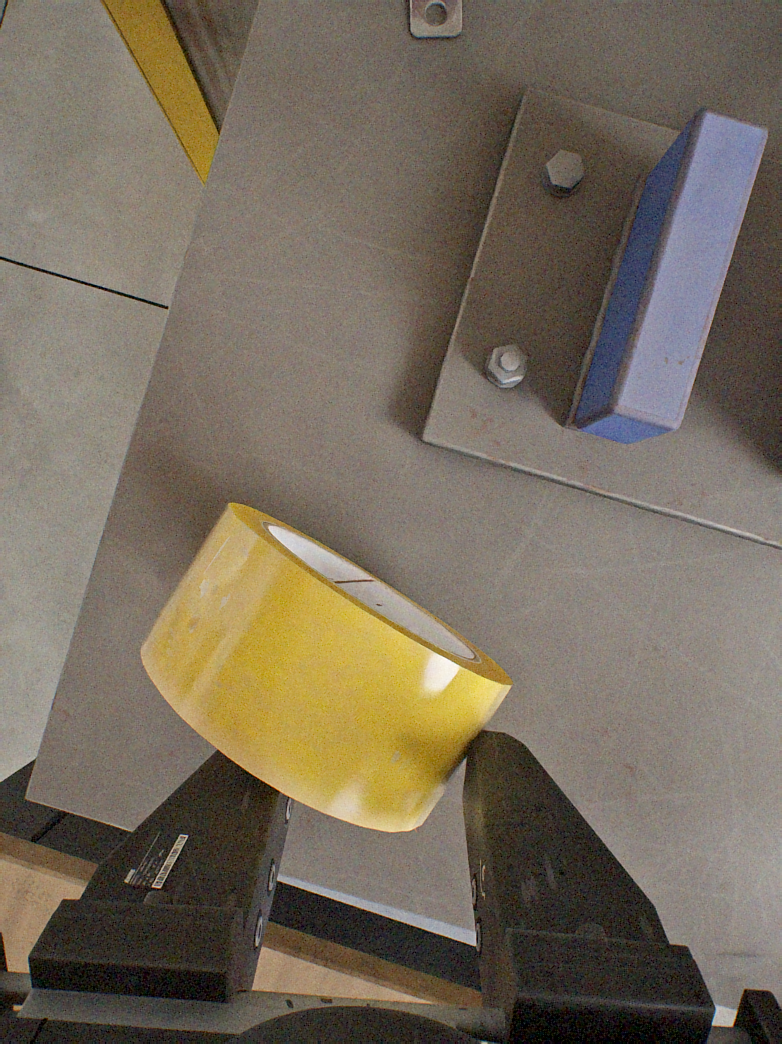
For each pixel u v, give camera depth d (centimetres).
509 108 26.8
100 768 27.0
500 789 17.4
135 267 111.6
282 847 18.0
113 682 27.0
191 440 26.9
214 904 13.7
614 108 26.8
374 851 27.0
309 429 26.9
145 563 26.9
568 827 16.3
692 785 27.0
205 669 17.2
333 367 26.9
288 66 26.8
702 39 26.7
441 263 26.8
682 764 27.0
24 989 12.3
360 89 26.8
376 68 26.8
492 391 25.8
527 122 25.7
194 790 16.7
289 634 16.7
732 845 27.0
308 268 26.8
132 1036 11.1
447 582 26.9
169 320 26.9
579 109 25.7
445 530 26.9
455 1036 10.2
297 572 16.9
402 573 26.9
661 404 21.3
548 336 25.7
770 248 25.7
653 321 21.2
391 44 26.8
